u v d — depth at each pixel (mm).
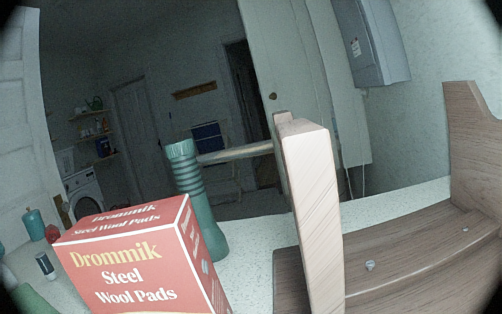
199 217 376
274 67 1096
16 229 645
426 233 240
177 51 3219
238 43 5464
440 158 514
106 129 3435
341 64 1188
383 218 376
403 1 469
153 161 3809
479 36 244
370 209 420
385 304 187
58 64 2641
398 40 570
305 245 105
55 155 1927
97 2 1962
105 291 170
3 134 649
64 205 963
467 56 303
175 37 3175
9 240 590
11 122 702
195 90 3290
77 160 2943
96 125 3445
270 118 1093
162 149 3571
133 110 3659
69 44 2594
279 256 330
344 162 1303
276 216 503
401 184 855
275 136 1111
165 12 2964
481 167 217
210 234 382
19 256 470
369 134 1235
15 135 720
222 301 228
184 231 182
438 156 524
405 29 525
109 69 3449
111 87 3496
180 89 3340
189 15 3069
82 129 3121
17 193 697
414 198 399
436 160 539
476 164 228
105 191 3419
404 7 479
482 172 216
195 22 3082
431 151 563
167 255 169
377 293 197
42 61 2321
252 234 453
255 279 320
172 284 174
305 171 96
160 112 3466
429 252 207
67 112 2833
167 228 165
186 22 3100
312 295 113
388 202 421
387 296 196
